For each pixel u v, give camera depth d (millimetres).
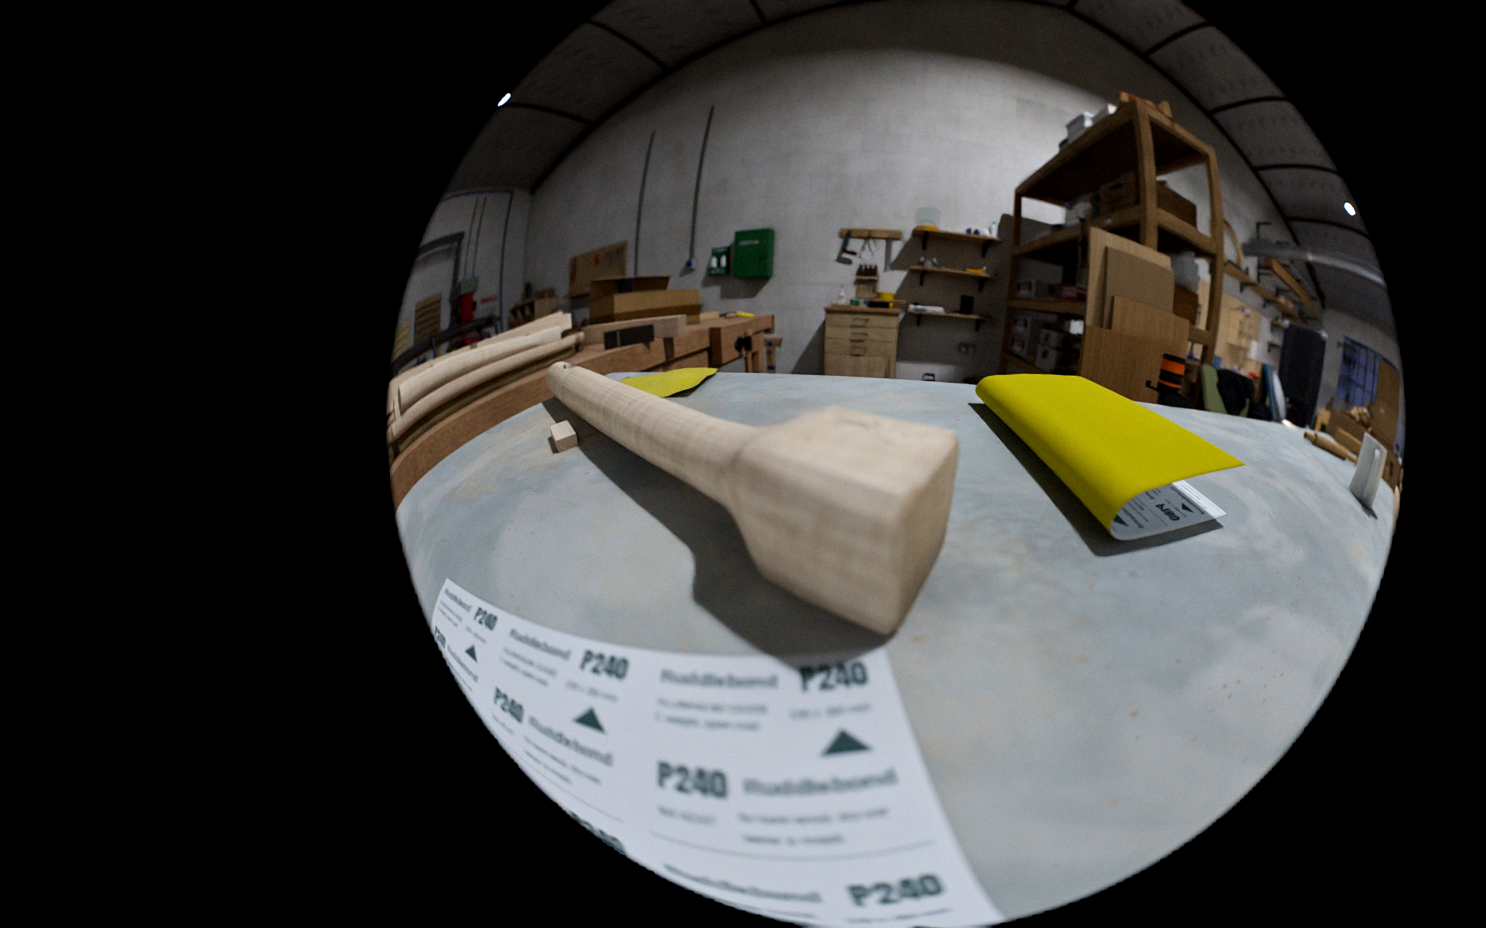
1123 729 52
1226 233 2453
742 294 2875
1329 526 98
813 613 100
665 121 2026
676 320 836
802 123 2254
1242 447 280
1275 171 1404
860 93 2144
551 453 163
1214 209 866
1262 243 2240
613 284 1014
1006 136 2325
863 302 2725
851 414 123
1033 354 2394
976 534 147
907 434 108
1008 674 79
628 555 104
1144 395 1076
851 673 79
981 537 145
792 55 1871
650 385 328
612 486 146
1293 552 95
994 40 1794
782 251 2746
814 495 80
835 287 2891
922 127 2314
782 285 2865
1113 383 1062
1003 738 59
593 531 110
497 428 178
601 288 963
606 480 150
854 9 1588
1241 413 1107
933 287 2907
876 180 2526
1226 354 3060
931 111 2240
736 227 2627
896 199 2599
